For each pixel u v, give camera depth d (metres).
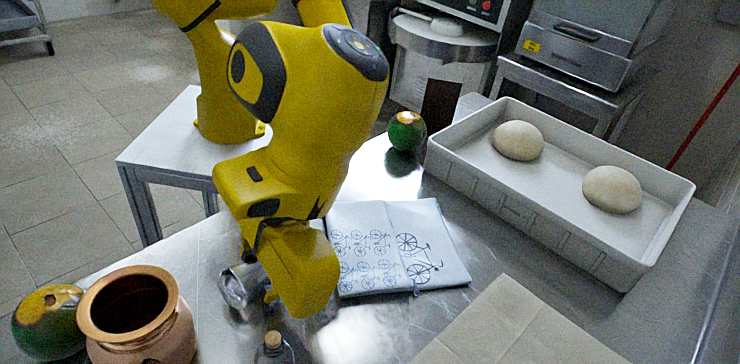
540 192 0.777
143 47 3.092
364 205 0.683
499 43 1.996
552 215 0.642
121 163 0.941
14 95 2.414
